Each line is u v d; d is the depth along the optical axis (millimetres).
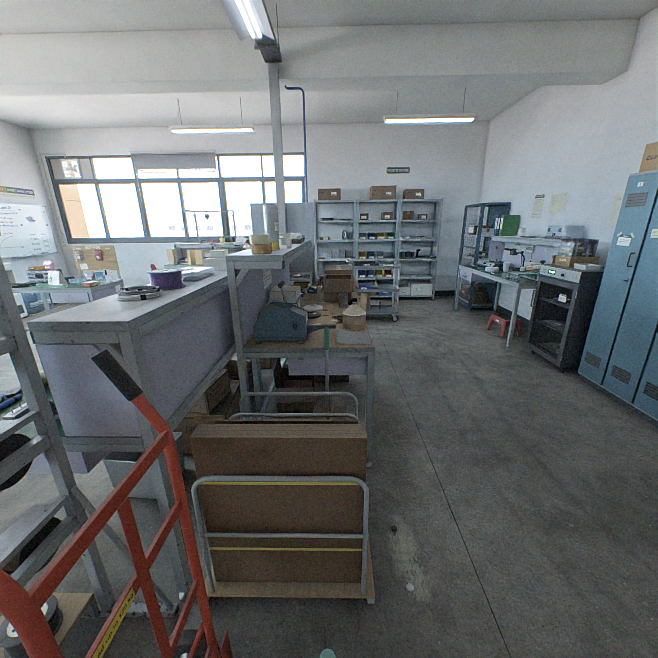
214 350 1627
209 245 6151
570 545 1474
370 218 6220
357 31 2931
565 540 1497
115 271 6638
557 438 2208
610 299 2655
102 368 638
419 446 2144
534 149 4396
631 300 2466
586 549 1455
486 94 4505
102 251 4231
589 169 3445
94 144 5895
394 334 4346
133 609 1220
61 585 1333
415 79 3105
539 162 4289
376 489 1799
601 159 3289
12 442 896
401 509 1670
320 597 1231
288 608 1243
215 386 2064
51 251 6256
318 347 1732
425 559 1420
